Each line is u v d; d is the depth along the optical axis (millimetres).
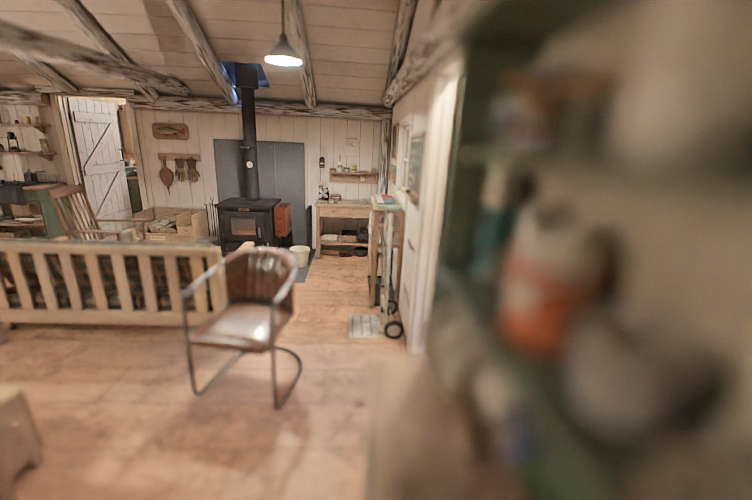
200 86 3968
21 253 2220
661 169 278
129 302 2343
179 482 1510
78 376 2118
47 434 1691
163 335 2620
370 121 4427
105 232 3054
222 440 1743
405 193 2568
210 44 3298
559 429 428
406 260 2894
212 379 2145
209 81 3876
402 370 1034
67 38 3182
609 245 595
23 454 1424
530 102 536
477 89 849
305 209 4730
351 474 1605
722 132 320
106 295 2365
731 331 391
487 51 822
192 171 4396
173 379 2157
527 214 709
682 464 335
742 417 374
